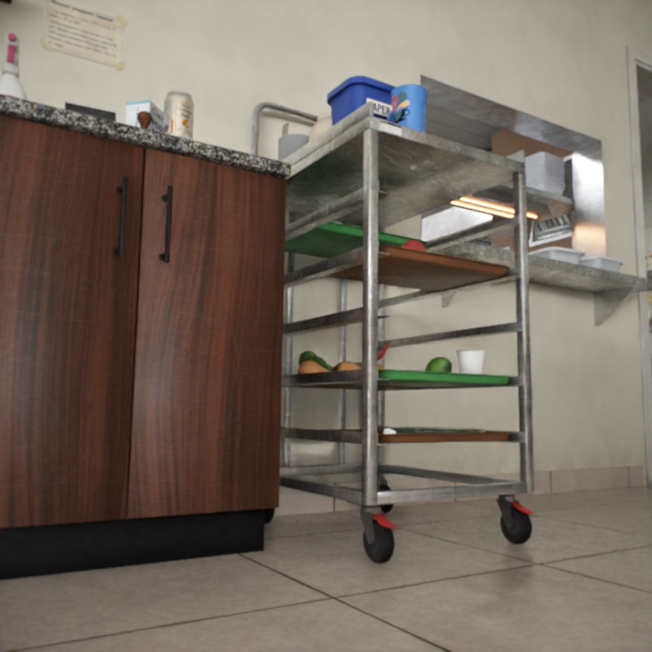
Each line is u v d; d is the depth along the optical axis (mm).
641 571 1334
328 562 1377
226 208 1457
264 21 2134
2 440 1175
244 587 1174
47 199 1257
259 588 1169
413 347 2330
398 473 2041
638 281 2727
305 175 1755
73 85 1785
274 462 1457
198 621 982
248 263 1473
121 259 1321
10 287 1207
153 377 1332
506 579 1255
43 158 1261
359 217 2128
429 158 1627
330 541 1600
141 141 1351
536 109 2830
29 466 1194
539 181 3141
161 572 1275
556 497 2506
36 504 1193
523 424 1634
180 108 1433
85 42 1811
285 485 1657
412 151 1584
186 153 1411
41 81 1741
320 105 2220
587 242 3074
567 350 2778
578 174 3148
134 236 1340
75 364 1254
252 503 1419
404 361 2302
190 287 1394
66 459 1228
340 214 1623
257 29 2117
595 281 2658
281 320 1503
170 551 1370
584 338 2847
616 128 3136
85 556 1281
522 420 1638
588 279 2620
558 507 2237
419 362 2338
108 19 1852
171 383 1350
